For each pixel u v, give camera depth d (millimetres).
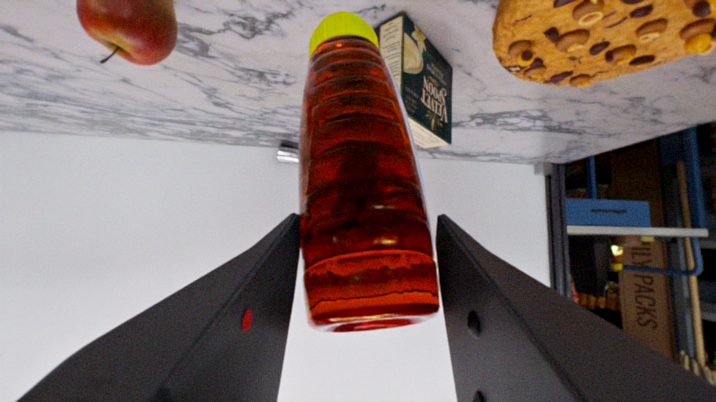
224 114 481
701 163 1515
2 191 562
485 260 74
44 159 579
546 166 729
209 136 588
